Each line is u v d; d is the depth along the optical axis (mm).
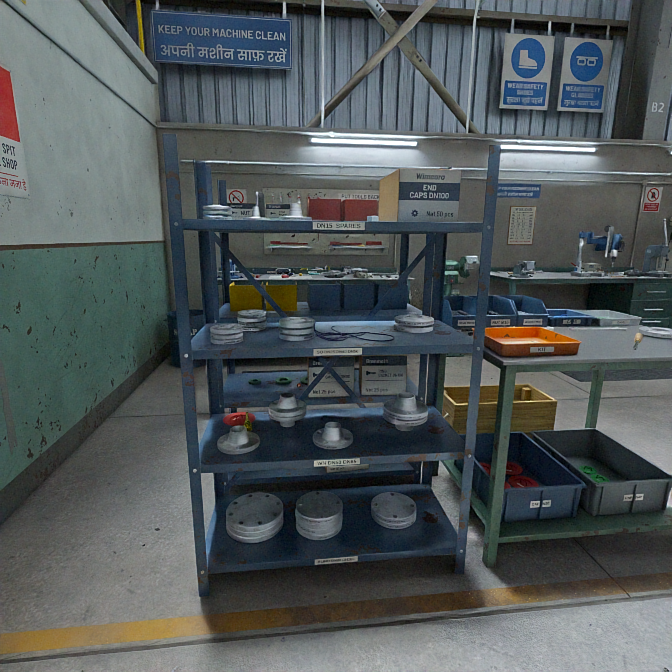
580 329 1952
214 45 4642
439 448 1551
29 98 2177
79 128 2701
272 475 2095
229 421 1724
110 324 3116
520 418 2448
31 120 2191
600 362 1498
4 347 1950
